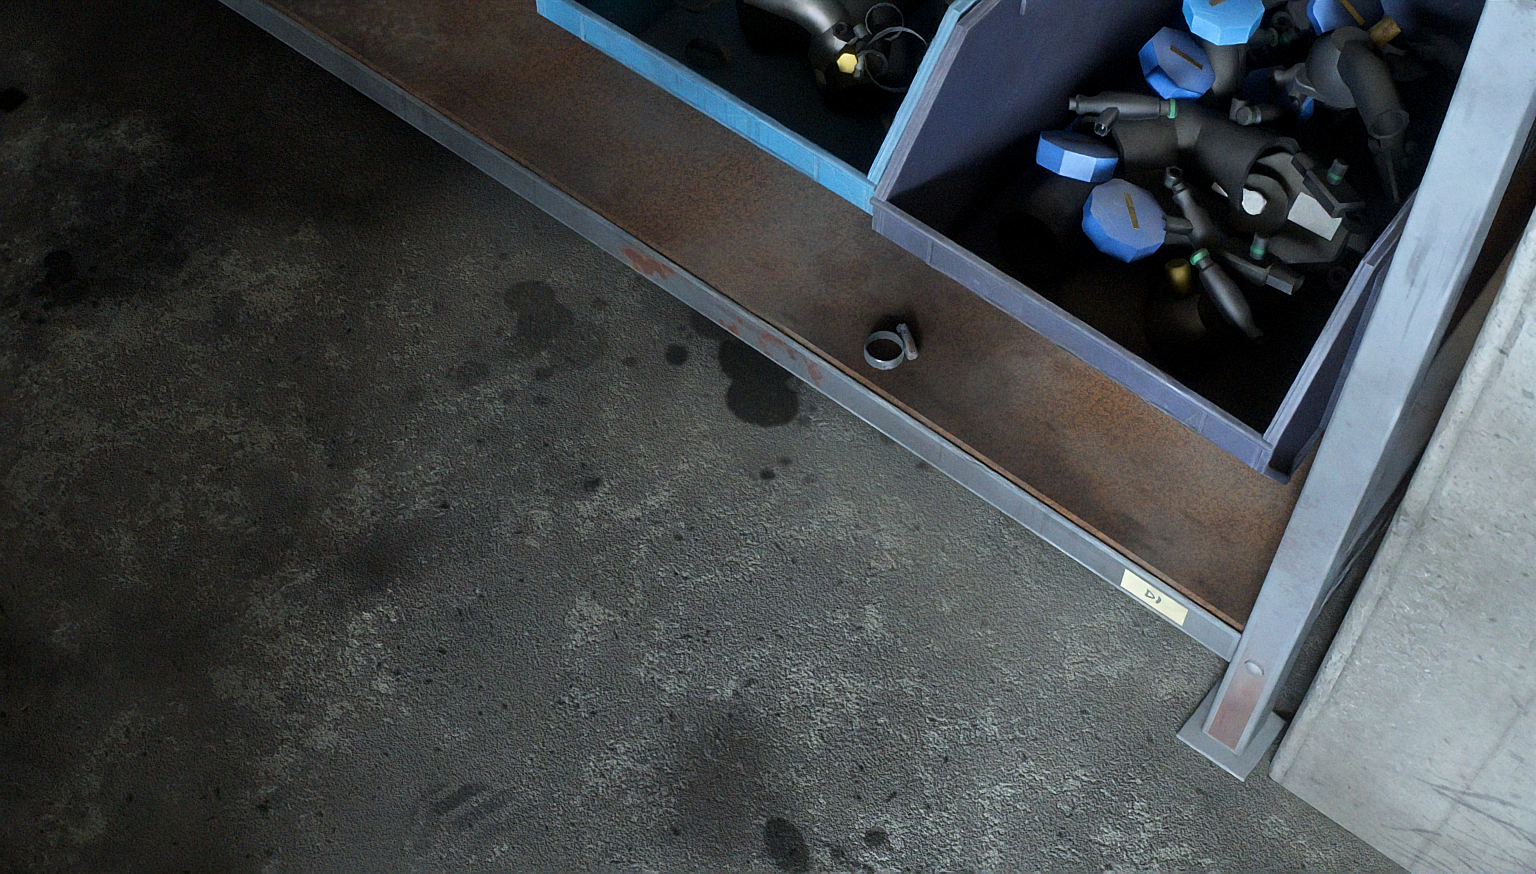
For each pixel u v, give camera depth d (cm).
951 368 144.3
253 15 167.5
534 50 161.6
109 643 147.6
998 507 141.8
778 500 154.8
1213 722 141.3
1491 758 121.6
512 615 149.3
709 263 149.5
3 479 155.6
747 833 139.8
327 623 148.8
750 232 151.1
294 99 177.8
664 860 138.7
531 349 162.5
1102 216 138.0
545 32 162.7
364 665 146.9
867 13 149.3
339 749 143.1
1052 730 144.1
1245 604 133.7
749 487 155.4
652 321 164.1
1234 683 136.1
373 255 167.9
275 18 165.1
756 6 152.3
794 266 149.3
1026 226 146.5
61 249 168.5
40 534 152.8
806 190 153.4
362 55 161.4
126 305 165.1
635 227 151.4
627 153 155.4
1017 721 144.5
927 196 140.5
